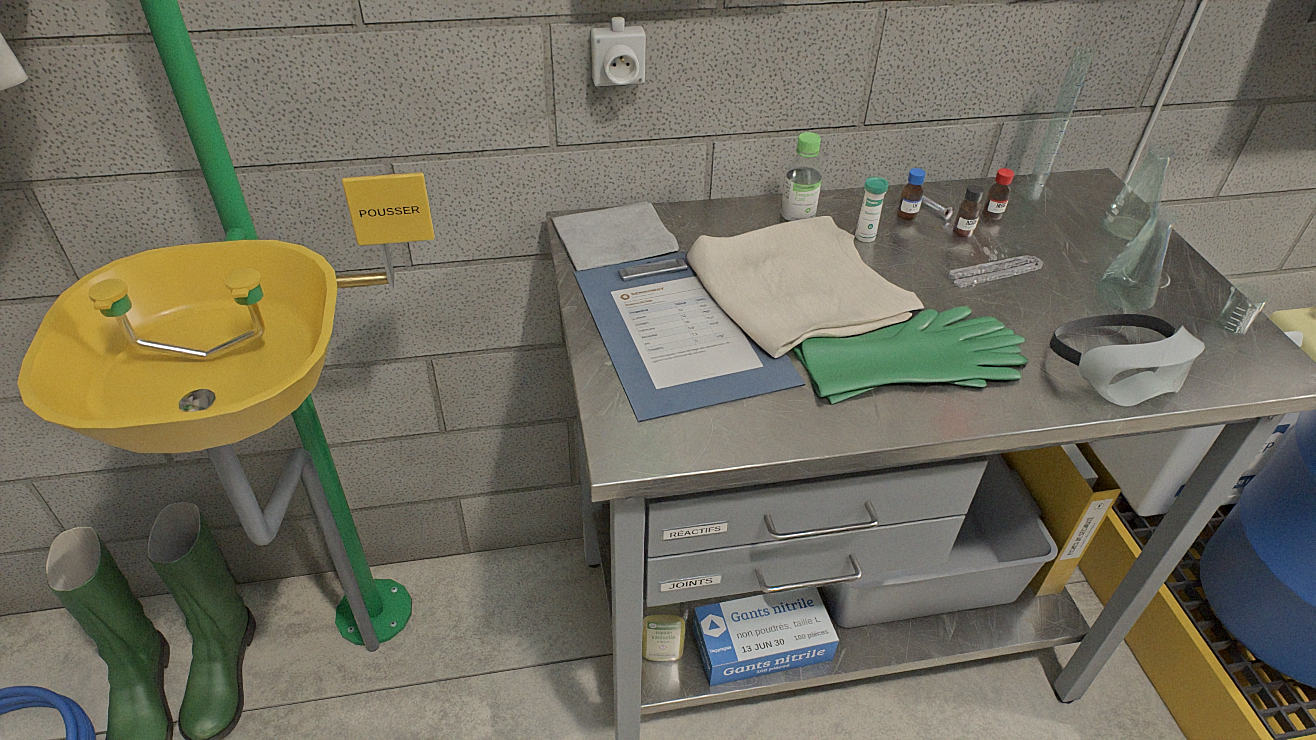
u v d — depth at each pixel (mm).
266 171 1317
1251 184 1695
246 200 1342
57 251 1342
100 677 1783
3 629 1855
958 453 1103
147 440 927
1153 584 1507
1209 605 1761
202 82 1093
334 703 1756
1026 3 1358
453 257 1478
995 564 1593
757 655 1559
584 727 1734
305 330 1106
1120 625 1592
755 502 1148
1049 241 1407
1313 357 1779
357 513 1861
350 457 1747
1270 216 1762
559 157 1389
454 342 1600
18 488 1645
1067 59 1437
